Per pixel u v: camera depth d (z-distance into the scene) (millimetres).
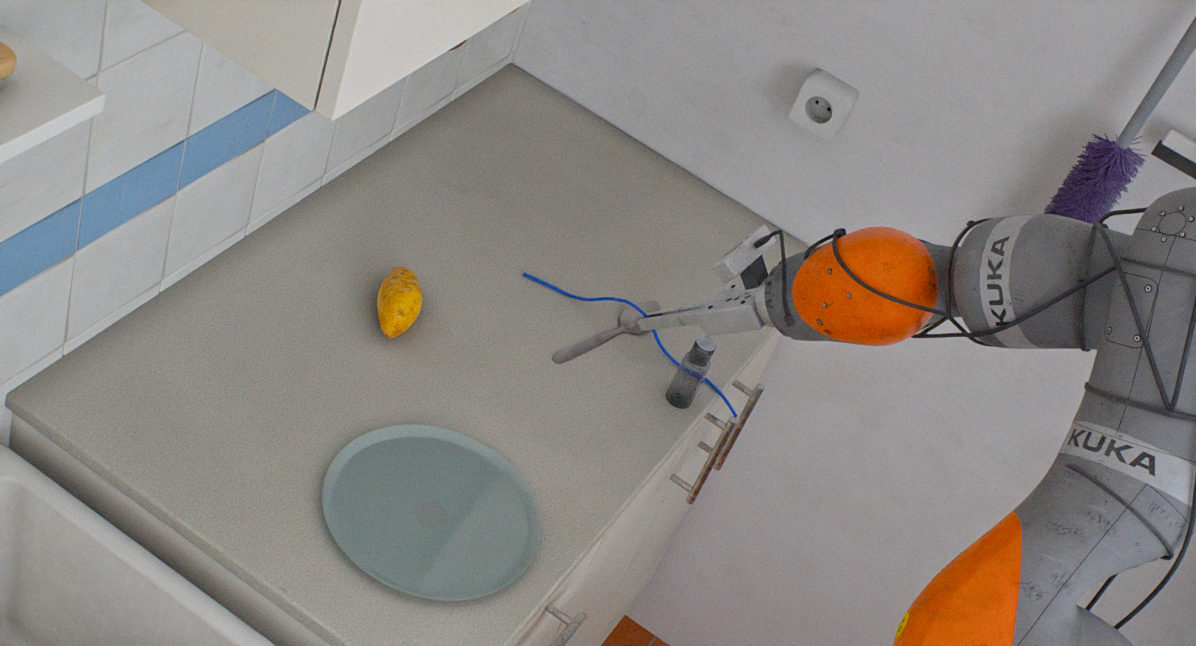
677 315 1941
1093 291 1521
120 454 1645
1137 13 1912
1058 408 2224
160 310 1810
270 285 1895
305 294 1902
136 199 1665
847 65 2136
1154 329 1381
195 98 1653
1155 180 1999
